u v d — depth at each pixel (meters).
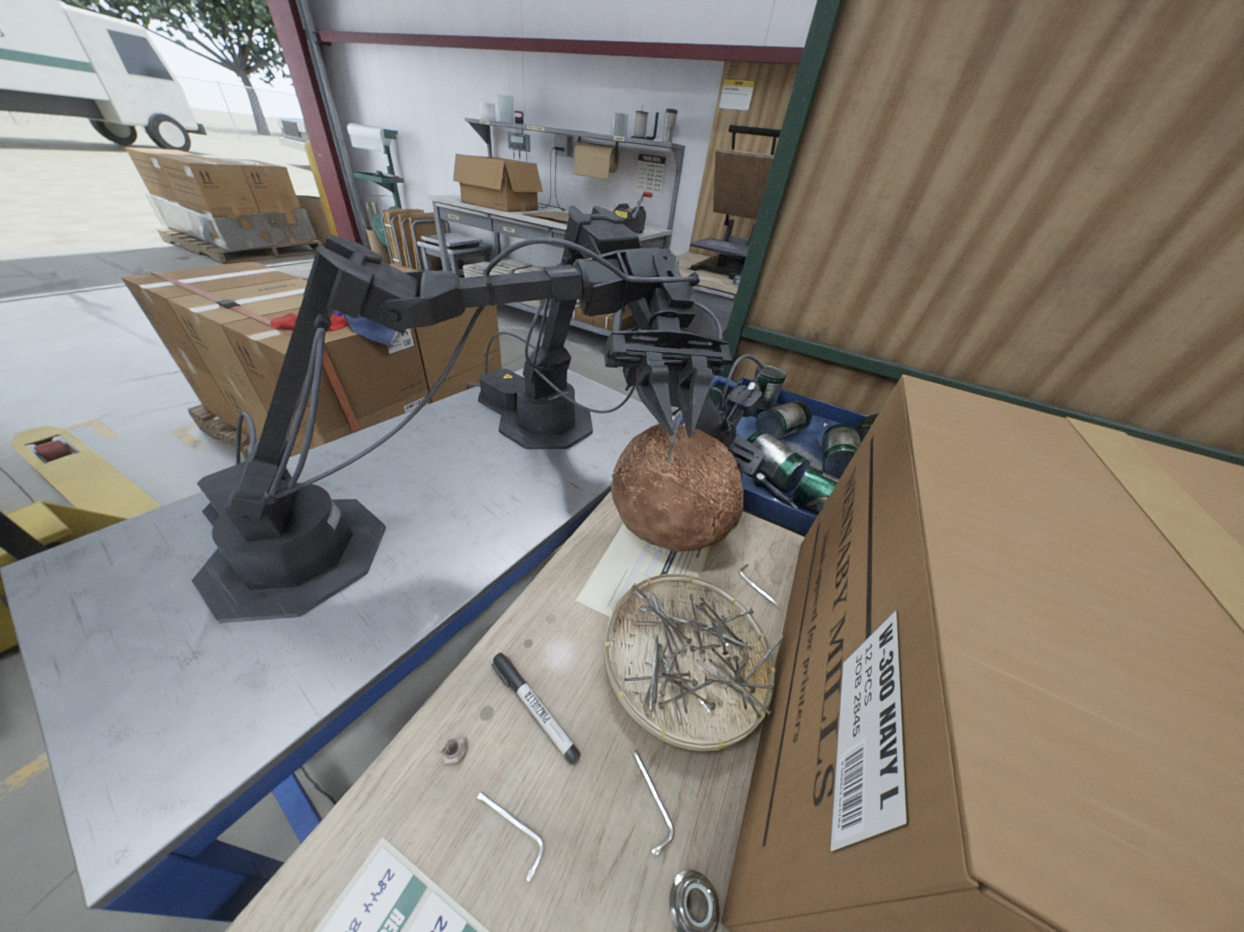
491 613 1.385
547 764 0.377
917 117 0.708
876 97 0.720
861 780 0.200
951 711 0.161
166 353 2.520
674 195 2.914
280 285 1.656
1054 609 0.207
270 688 0.427
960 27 0.638
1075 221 0.683
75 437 1.739
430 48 3.263
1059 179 0.668
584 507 0.696
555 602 0.511
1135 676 0.182
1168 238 0.646
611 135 2.709
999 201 0.713
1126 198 0.646
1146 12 0.557
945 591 0.209
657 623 0.489
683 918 0.298
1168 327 0.694
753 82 2.415
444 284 0.398
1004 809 0.136
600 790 0.366
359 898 0.299
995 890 0.121
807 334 0.973
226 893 0.410
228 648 0.454
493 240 3.925
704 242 2.548
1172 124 0.592
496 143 3.407
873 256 0.837
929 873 0.138
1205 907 0.122
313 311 0.375
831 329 0.943
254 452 0.446
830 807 0.220
